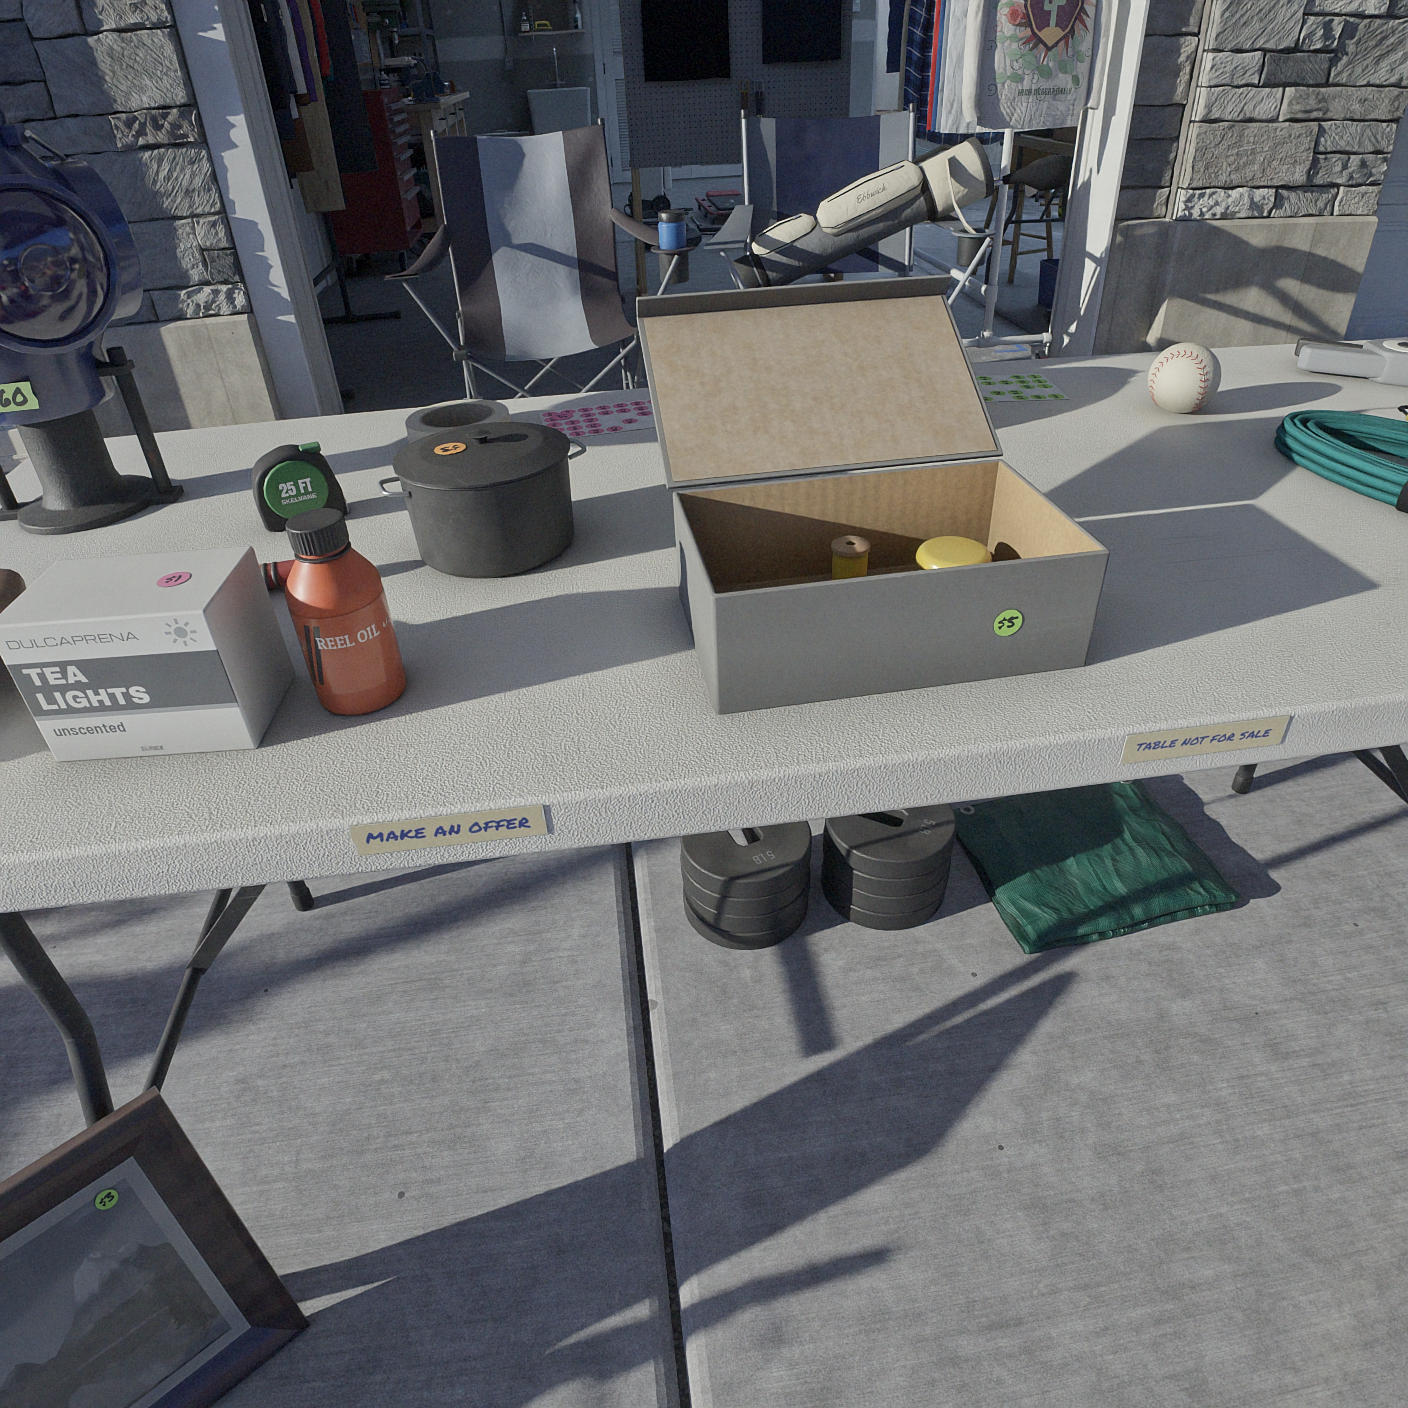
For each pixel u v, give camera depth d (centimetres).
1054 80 290.1
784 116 445.0
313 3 369.2
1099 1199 105.2
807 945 137.5
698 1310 97.7
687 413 70.5
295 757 57.7
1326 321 335.7
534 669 64.7
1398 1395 87.0
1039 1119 113.6
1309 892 141.1
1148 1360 91.4
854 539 68.4
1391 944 132.1
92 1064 84.3
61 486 88.2
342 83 410.1
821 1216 105.3
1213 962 131.4
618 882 149.6
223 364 304.5
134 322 297.0
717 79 432.7
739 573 71.8
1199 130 296.6
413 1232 105.4
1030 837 148.2
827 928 140.0
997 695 60.0
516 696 62.1
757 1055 122.9
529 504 73.2
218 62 261.7
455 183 279.9
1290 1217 102.0
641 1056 124.1
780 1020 127.2
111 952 140.9
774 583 72.4
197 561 58.1
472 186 282.0
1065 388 110.3
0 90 255.0
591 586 74.2
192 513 90.1
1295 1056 118.5
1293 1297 95.2
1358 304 372.2
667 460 68.7
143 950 141.0
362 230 565.5
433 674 64.7
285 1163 112.6
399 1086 120.9
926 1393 90.3
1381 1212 101.7
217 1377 90.7
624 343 298.6
